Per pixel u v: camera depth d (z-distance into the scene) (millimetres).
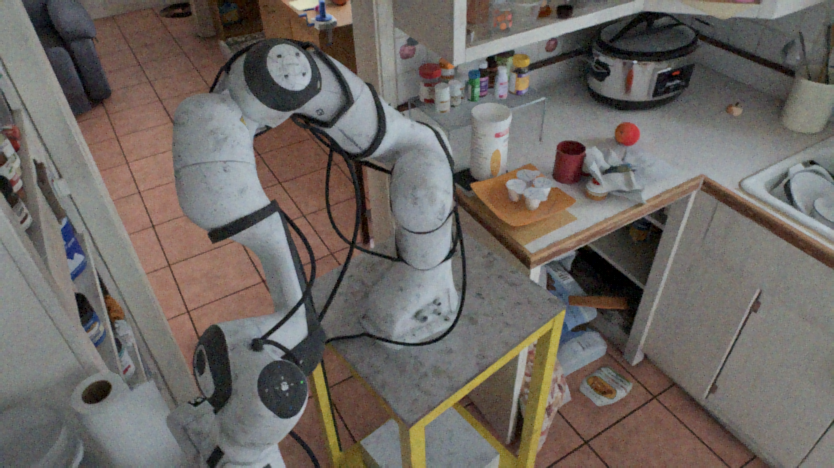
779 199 1654
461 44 1454
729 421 1986
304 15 2968
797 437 1771
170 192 3228
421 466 1197
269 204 843
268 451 796
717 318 1860
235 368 748
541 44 2017
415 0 1524
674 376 2132
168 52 4644
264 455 792
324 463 2018
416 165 1011
